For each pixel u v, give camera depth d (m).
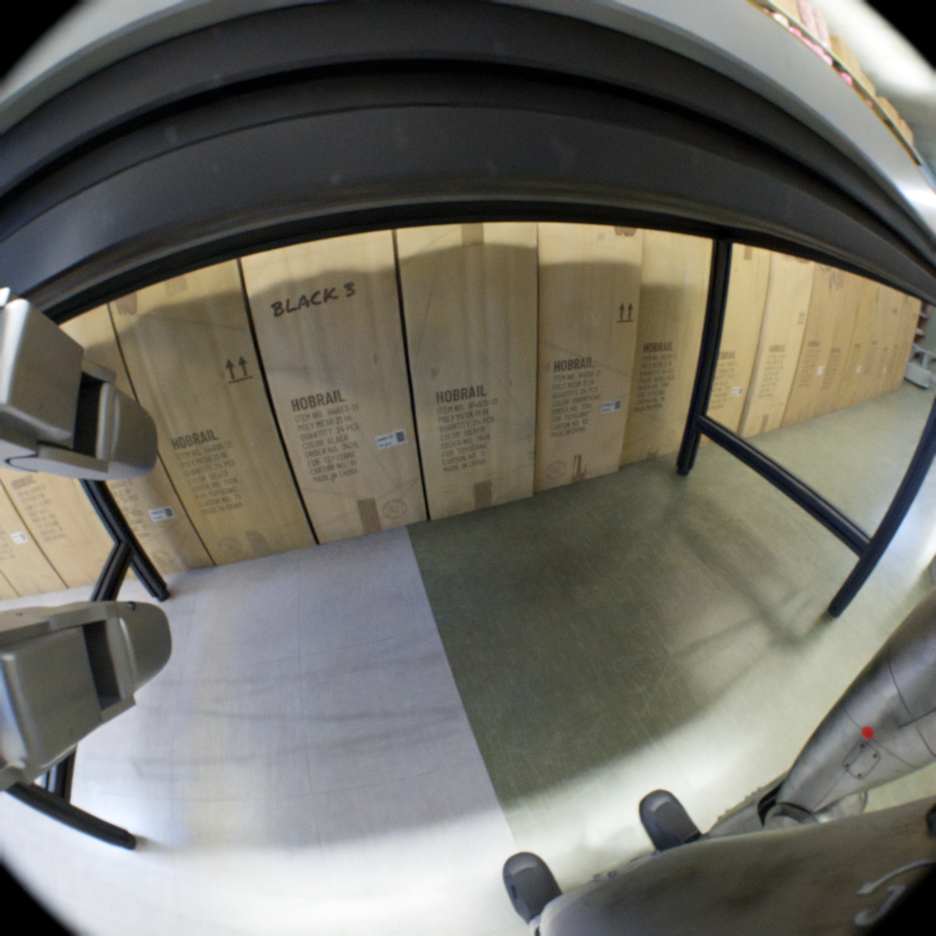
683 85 0.061
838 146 0.075
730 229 0.774
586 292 0.909
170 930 0.211
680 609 0.804
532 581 0.917
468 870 0.412
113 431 0.074
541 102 0.067
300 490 0.993
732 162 0.075
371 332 0.809
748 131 0.071
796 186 0.093
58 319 0.459
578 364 1.012
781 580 0.820
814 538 0.918
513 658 0.750
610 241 0.850
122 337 0.613
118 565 0.679
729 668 0.659
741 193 0.081
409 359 0.876
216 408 0.768
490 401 0.977
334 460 0.938
